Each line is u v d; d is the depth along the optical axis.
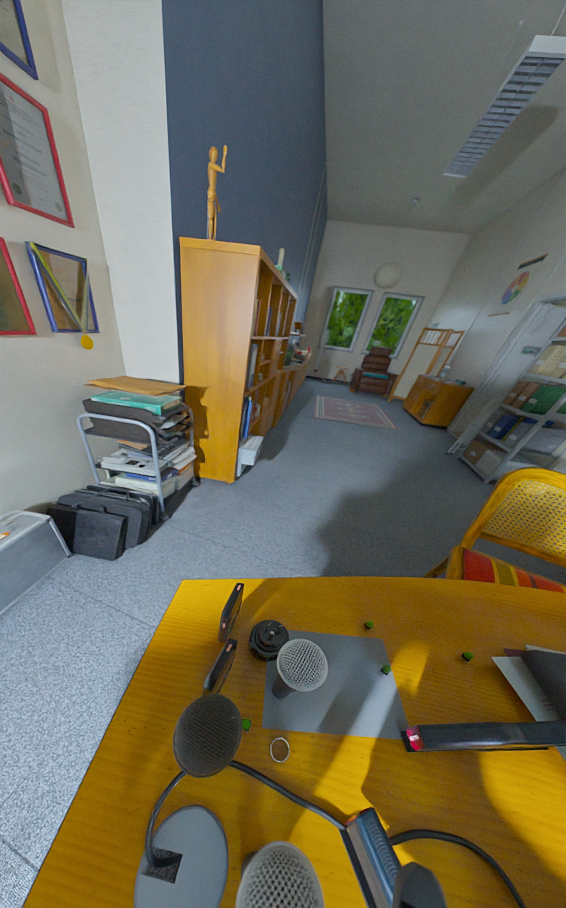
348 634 0.427
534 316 2.986
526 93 1.630
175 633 0.397
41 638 0.912
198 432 1.673
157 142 0.922
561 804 0.288
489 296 3.948
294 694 0.347
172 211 1.036
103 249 1.133
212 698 0.222
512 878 0.243
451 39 2.022
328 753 0.302
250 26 1.178
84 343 1.139
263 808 0.262
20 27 0.706
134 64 0.827
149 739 0.295
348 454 2.720
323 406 4.463
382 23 1.980
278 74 1.563
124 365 1.449
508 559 1.566
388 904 0.193
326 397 5.168
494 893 0.235
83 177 0.974
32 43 0.745
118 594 1.086
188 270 1.154
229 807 0.260
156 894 0.215
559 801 0.290
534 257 3.216
